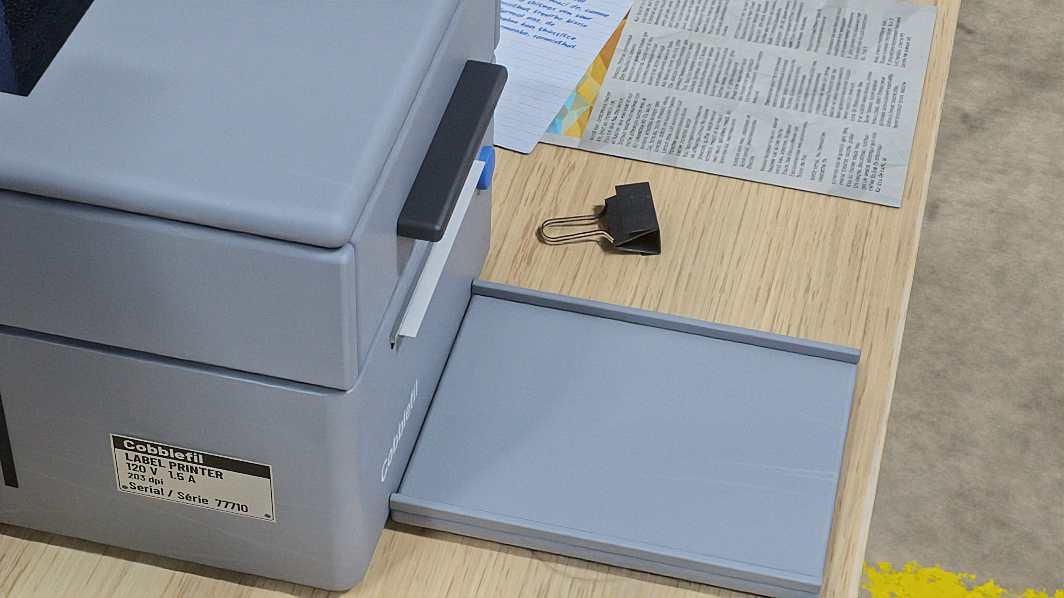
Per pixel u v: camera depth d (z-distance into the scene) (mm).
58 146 667
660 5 1063
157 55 705
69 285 689
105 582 773
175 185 655
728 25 1052
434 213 715
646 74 1018
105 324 697
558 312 873
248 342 687
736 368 852
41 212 669
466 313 872
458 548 791
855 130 991
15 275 692
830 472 811
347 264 655
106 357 708
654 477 806
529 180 957
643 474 807
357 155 669
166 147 668
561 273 910
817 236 934
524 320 869
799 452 818
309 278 661
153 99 687
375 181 670
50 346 711
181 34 714
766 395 841
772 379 848
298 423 708
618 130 985
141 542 771
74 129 674
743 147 978
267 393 701
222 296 676
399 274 732
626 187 931
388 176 688
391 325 734
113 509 762
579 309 871
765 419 831
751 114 997
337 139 674
